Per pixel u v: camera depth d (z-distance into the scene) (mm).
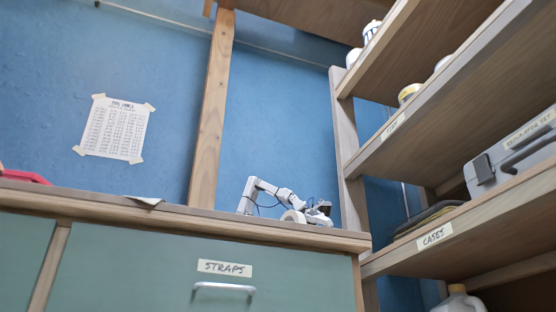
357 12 2042
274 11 2037
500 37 806
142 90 1607
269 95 1865
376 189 1810
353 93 1586
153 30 1803
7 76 1416
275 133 1756
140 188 1387
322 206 1101
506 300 1150
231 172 1564
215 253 755
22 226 654
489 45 825
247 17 2113
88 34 1651
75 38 1616
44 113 1396
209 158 1394
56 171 1307
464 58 879
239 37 2004
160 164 1465
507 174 796
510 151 797
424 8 1231
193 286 708
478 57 855
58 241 679
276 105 1848
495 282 1157
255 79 1886
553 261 1001
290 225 818
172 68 1728
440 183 1456
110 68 1604
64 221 700
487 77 962
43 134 1355
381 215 1740
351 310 800
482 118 1108
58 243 678
